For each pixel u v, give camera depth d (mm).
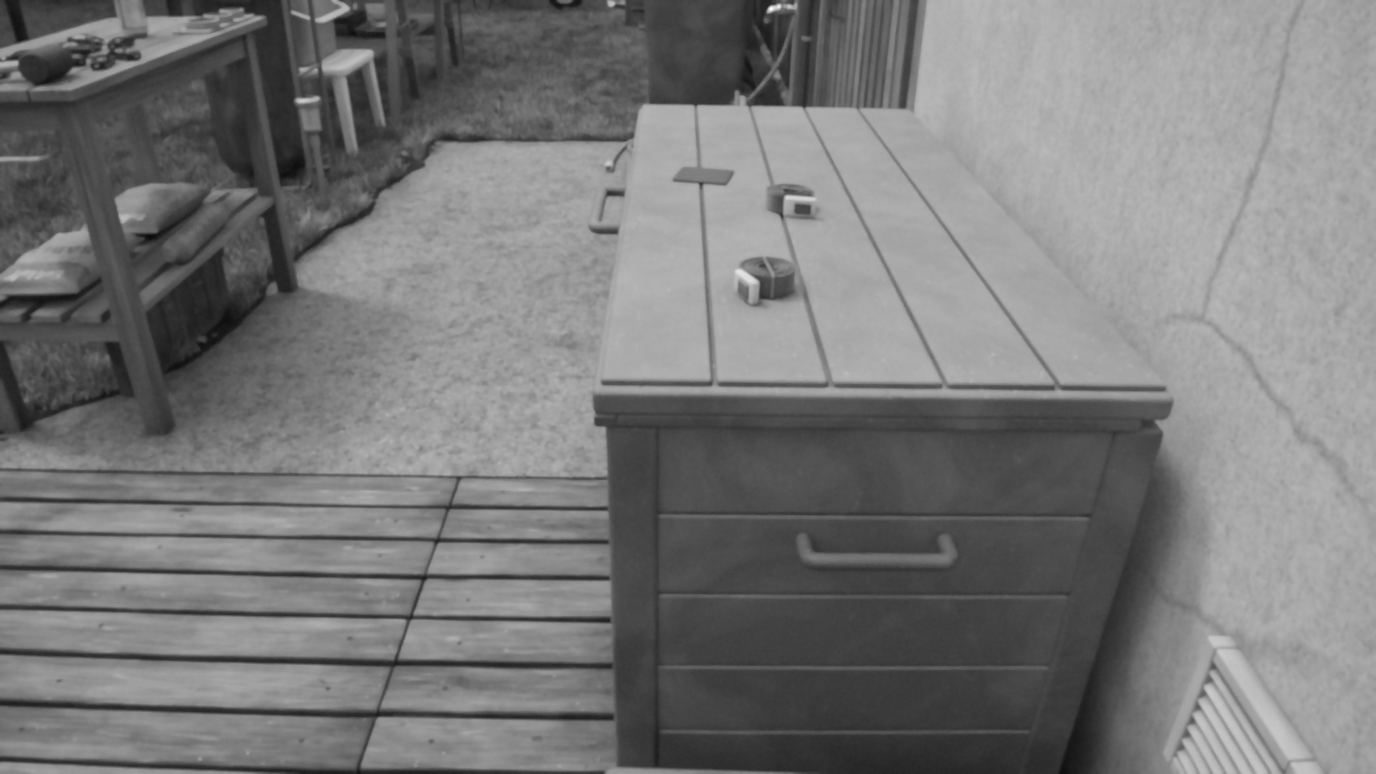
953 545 989
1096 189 1242
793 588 1040
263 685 1377
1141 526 1111
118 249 1798
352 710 1342
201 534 1689
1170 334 1050
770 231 1287
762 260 1113
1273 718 826
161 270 2083
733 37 4048
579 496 1810
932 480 972
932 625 1067
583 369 2277
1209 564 964
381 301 2611
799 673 1101
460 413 2087
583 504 1787
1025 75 1500
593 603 1548
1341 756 757
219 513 1741
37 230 3007
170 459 1907
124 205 2242
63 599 1524
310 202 3351
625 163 3845
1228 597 928
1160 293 1073
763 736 1152
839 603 1051
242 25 2254
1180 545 1022
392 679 1394
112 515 1728
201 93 4917
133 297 1853
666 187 1455
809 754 1168
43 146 3881
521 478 1881
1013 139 1555
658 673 1101
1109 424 932
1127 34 1152
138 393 1937
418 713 1346
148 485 1814
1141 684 1102
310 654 1433
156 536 1690
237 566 1611
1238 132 918
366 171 3705
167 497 1781
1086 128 1273
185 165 3682
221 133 3378
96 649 1428
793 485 975
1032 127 1470
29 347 2343
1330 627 776
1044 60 1420
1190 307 1009
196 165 3696
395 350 2351
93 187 1727
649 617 1053
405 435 2004
